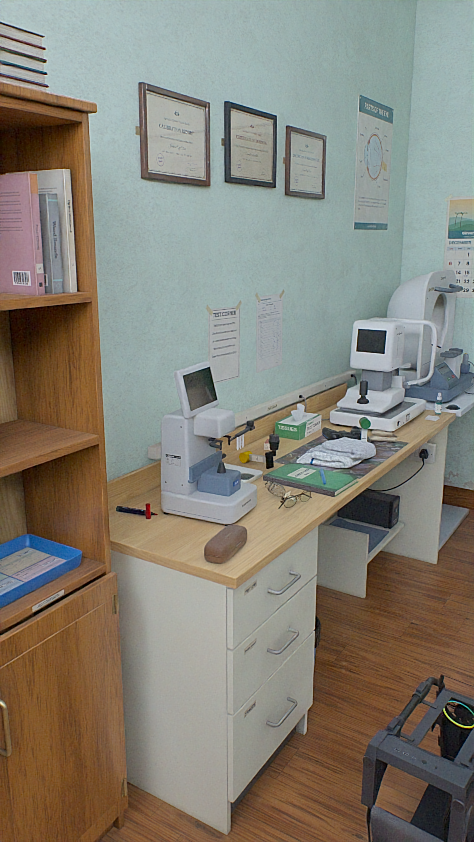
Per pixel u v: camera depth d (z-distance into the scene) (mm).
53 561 1634
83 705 1597
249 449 2595
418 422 2981
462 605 2958
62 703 1535
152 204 2051
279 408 2841
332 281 3187
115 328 1987
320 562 3097
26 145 1484
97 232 1875
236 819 1865
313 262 2996
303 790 1963
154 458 2179
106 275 1927
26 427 1616
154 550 1750
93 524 1627
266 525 1904
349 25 2981
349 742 2151
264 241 2624
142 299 2071
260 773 2012
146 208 2031
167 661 1795
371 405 2864
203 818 1850
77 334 1522
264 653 1816
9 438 1526
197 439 1937
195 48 2122
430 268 3855
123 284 1991
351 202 3246
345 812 1887
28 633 1424
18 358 1645
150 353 2137
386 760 1437
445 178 3710
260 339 2697
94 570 1603
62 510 1677
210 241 2326
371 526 3335
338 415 2889
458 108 3602
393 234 3767
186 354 2298
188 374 1881
